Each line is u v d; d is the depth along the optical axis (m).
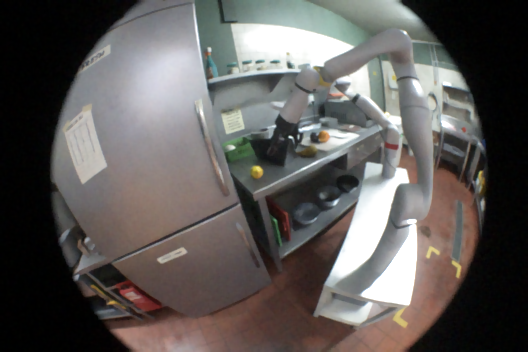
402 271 0.340
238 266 0.731
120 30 0.134
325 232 1.453
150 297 0.627
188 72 0.345
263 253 1.385
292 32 1.094
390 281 0.333
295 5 0.934
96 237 0.294
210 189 0.522
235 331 0.735
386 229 0.336
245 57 1.027
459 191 1.079
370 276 0.385
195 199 0.503
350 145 0.960
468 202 0.832
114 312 0.485
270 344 0.628
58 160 0.139
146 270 0.457
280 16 0.954
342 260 0.480
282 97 1.343
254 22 0.894
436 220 1.004
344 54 0.303
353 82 1.785
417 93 0.199
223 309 0.910
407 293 0.261
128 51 0.199
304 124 1.497
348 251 0.504
